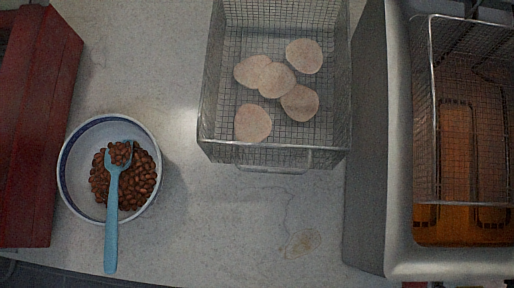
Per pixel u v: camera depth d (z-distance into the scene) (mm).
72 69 701
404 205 412
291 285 650
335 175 688
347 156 672
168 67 737
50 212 653
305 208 677
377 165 471
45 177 633
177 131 710
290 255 661
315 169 691
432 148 404
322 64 723
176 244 668
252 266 658
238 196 684
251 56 724
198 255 663
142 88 729
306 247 662
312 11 757
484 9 463
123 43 751
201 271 658
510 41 483
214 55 635
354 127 629
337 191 682
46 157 634
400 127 431
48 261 663
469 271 394
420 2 465
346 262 605
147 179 668
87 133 638
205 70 555
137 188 658
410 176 419
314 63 716
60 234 674
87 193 657
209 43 567
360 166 565
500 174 489
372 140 505
